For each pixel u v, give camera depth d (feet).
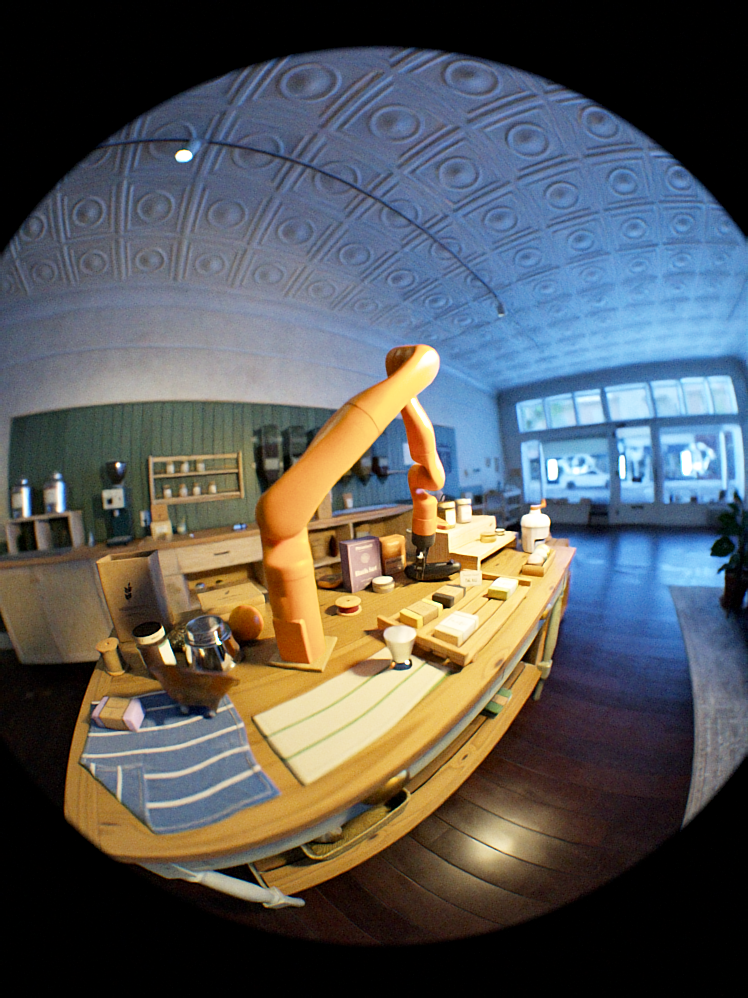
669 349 7.088
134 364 4.773
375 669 1.312
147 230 2.326
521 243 4.540
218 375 6.604
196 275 4.775
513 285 6.600
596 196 1.796
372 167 2.543
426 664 1.317
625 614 4.402
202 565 5.062
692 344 5.495
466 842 0.965
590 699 2.558
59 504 3.078
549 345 10.651
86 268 2.018
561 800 1.096
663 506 10.414
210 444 6.501
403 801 1.318
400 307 8.519
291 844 0.387
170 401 5.619
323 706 1.011
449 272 6.384
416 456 2.148
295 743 0.758
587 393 14.301
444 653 1.312
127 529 4.543
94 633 3.012
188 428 6.039
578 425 14.751
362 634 1.736
